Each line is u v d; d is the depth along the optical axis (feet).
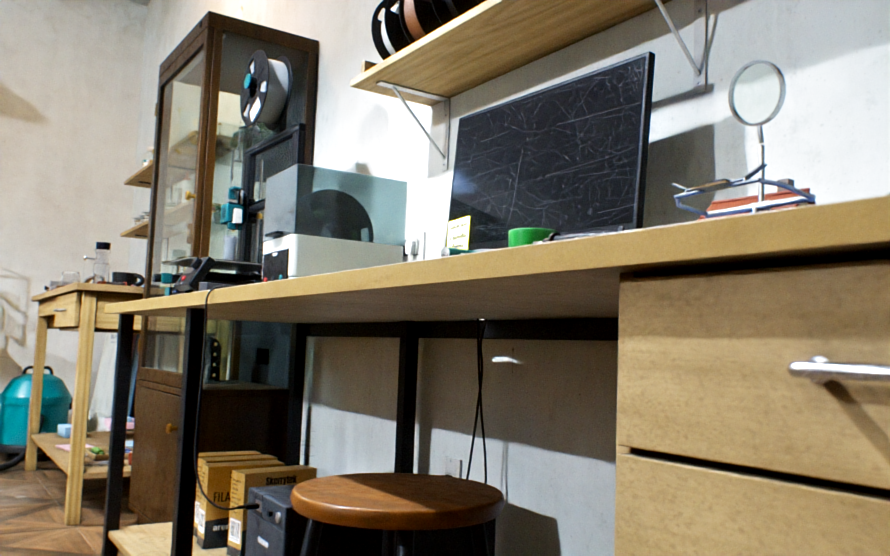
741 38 4.082
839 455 1.482
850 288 1.489
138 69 16.449
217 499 6.533
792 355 1.577
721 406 1.706
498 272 2.279
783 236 1.527
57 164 15.481
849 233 1.418
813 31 3.746
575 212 4.290
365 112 7.637
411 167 6.813
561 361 5.030
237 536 6.223
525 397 5.298
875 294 1.449
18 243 15.027
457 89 6.144
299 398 8.041
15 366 14.896
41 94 15.380
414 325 6.268
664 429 1.831
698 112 4.276
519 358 5.384
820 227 1.465
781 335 1.601
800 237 1.497
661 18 4.552
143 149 15.787
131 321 7.151
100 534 8.677
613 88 4.219
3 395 13.464
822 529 1.498
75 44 15.776
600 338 4.598
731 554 1.657
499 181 4.871
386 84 6.048
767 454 1.606
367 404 7.138
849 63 3.584
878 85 3.465
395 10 5.957
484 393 5.684
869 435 1.438
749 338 1.662
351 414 7.384
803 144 3.742
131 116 16.322
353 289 3.042
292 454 7.968
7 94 15.045
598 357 4.759
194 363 5.267
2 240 14.877
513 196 4.738
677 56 4.430
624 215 4.003
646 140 4.005
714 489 1.705
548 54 5.357
